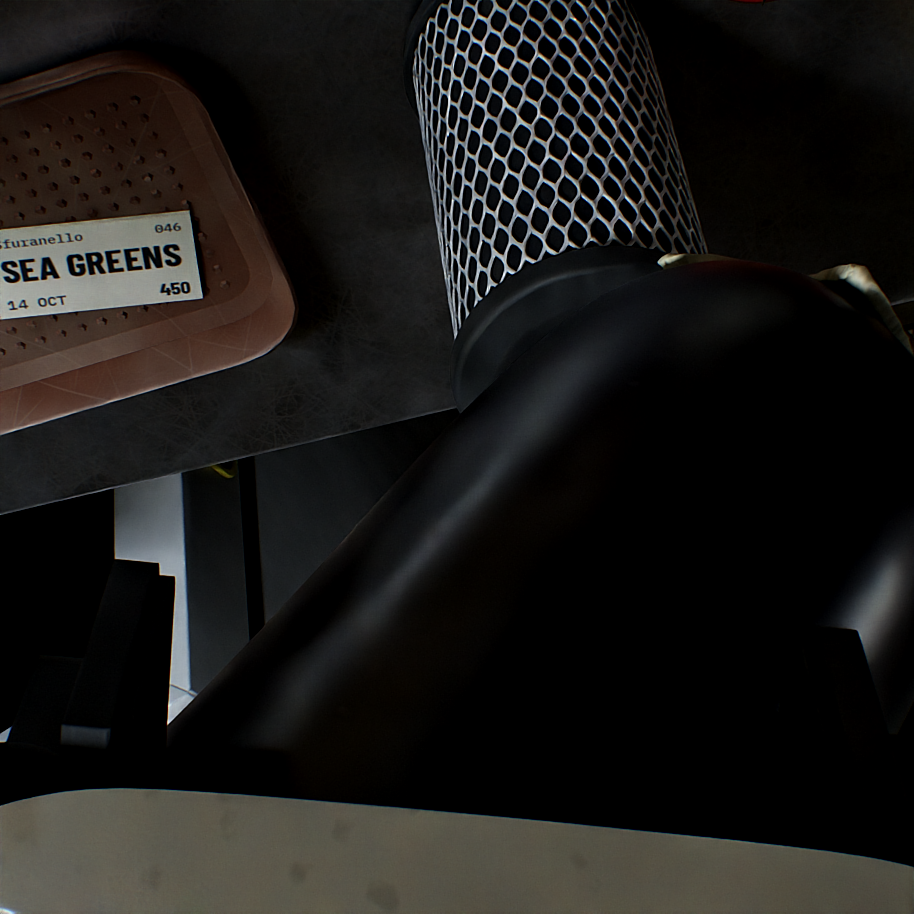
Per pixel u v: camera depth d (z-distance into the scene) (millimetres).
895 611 301
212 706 287
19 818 204
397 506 302
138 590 267
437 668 275
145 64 577
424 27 590
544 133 533
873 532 299
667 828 272
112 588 267
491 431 305
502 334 505
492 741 269
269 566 1043
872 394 308
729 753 278
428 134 571
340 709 274
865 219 658
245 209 622
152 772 270
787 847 211
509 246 513
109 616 261
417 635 279
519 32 560
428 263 652
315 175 626
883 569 299
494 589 281
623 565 283
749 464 294
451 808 264
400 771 267
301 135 617
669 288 319
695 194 645
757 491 292
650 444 294
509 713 271
